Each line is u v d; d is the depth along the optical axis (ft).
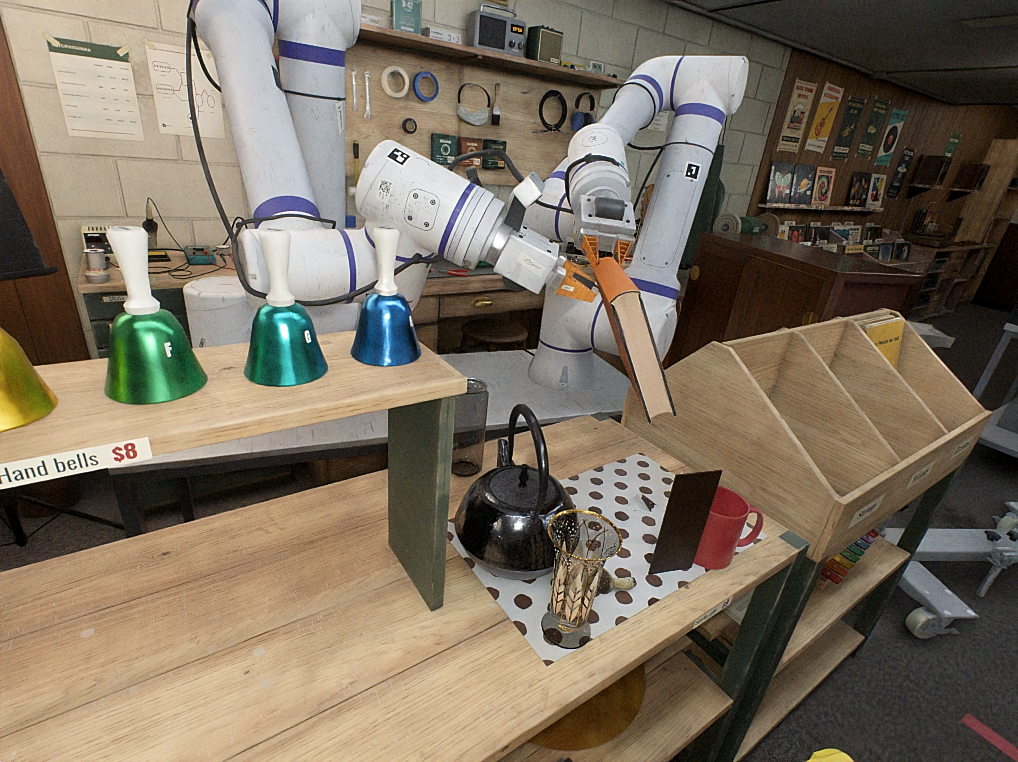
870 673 5.269
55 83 5.403
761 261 6.892
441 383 1.638
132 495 3.244
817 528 2.996
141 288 1.316
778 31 10.426
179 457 3.281
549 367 4.727
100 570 2.176
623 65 9.251
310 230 2.178
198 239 6.670
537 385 4.792
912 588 5.787
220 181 6.555
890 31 9.652
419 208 2.015
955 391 4.410
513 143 8.524
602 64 8.753
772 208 13.335
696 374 3.505
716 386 3.392
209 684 1.782
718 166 11.431
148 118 5.925
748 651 3.062
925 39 9.937
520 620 2.141
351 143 7.140
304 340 1.522
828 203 14.801
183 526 2.453
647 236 4.207
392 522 2.360
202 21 2.556
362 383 1.577
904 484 3.476
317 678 1.837
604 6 8.583
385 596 2.191
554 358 4.695
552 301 4.545
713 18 9.982
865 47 10.973
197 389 1.430
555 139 8.943
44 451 1.127
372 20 6.251
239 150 2.318
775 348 3.721
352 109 6.891
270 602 2.110
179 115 6.067
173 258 6.167
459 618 2.125
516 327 7.915
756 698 3.542
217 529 2.456
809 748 4.520
